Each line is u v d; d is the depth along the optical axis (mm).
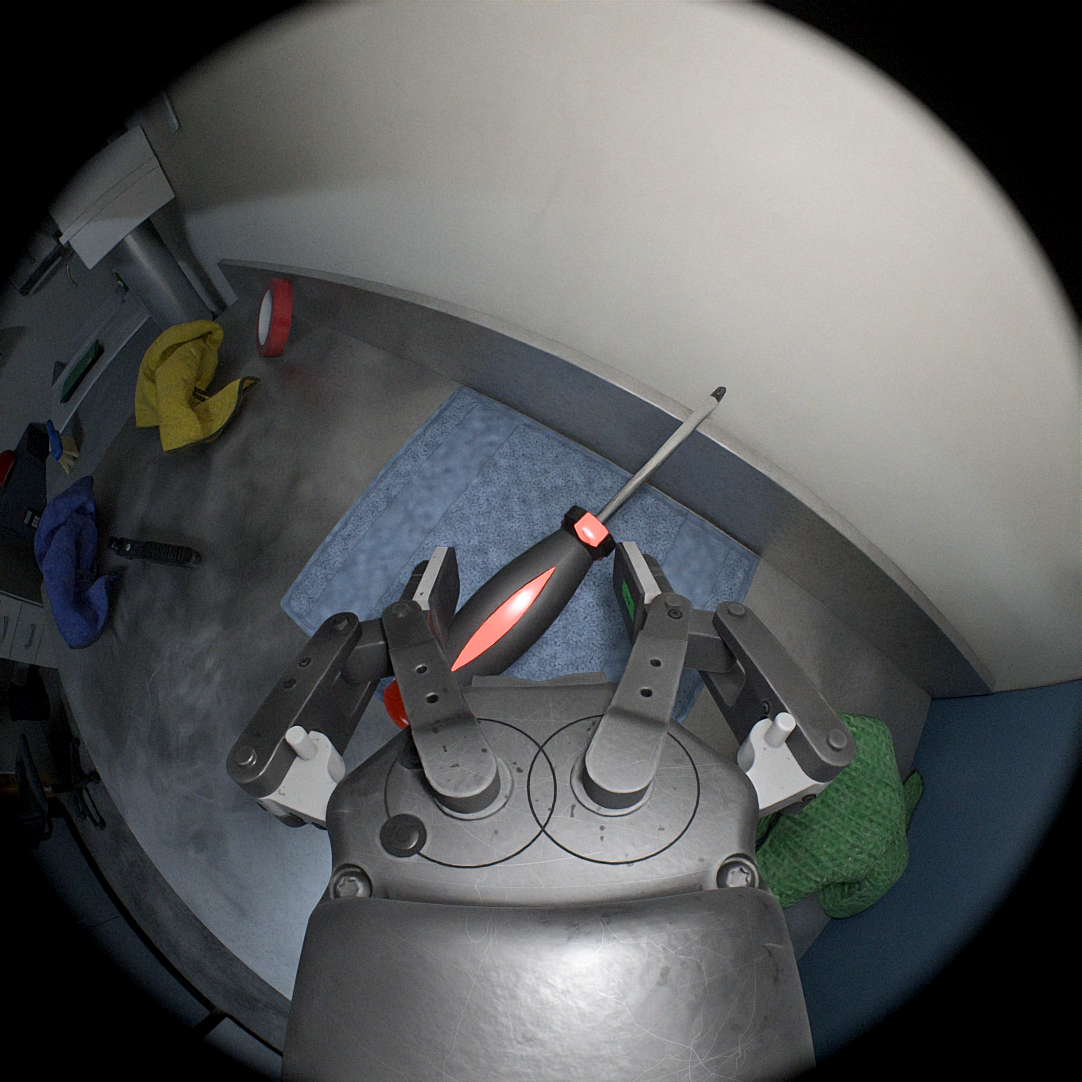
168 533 261
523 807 54
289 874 173
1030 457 58
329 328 341
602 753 55
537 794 56
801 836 155
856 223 64
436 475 272
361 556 251
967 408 78
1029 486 64
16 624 521
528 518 261
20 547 648
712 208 97
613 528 259
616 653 232
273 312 266
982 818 86
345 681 102
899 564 172
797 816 166
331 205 183
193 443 263
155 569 249
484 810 52
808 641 235
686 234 115
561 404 254
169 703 210
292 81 70
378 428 291
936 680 190
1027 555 79
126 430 313
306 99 87
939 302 60
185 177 163
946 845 105
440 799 51
